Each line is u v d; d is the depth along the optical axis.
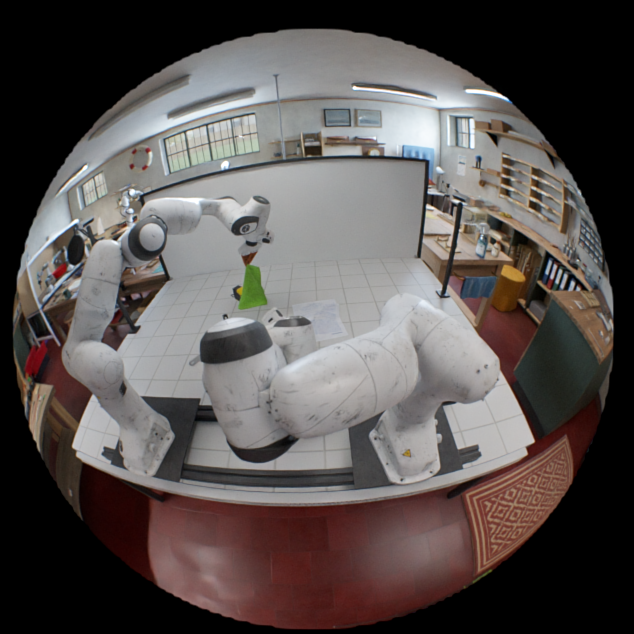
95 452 0.610
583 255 1.239
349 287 1.288
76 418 1.486
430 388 0.386
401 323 0.359
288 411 0.259
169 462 0.582
